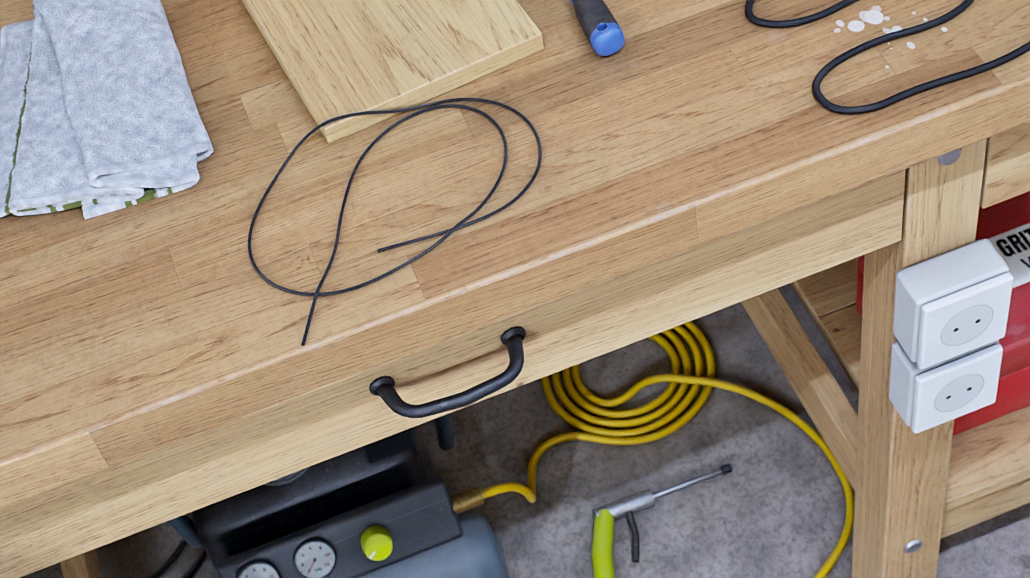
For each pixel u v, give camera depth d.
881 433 1.684
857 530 1.898
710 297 1.391
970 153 1.373
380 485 1.959
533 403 2.229
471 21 1.363
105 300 1.254
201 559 2.140
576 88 1.325
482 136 1.307
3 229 1.314
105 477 1.287
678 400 2.193
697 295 1.383
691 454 2.147
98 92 1.348
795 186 1.260
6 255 1.296
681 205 1.236
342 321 1.211
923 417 1.547
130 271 1.269
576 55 1.348
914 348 1.479
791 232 1.367
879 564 1.861
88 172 1.290
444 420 1.955
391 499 1.886
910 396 1.534
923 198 1.395
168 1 1.458
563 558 2.078
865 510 1.838
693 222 1.248
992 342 1.516
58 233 1.303
